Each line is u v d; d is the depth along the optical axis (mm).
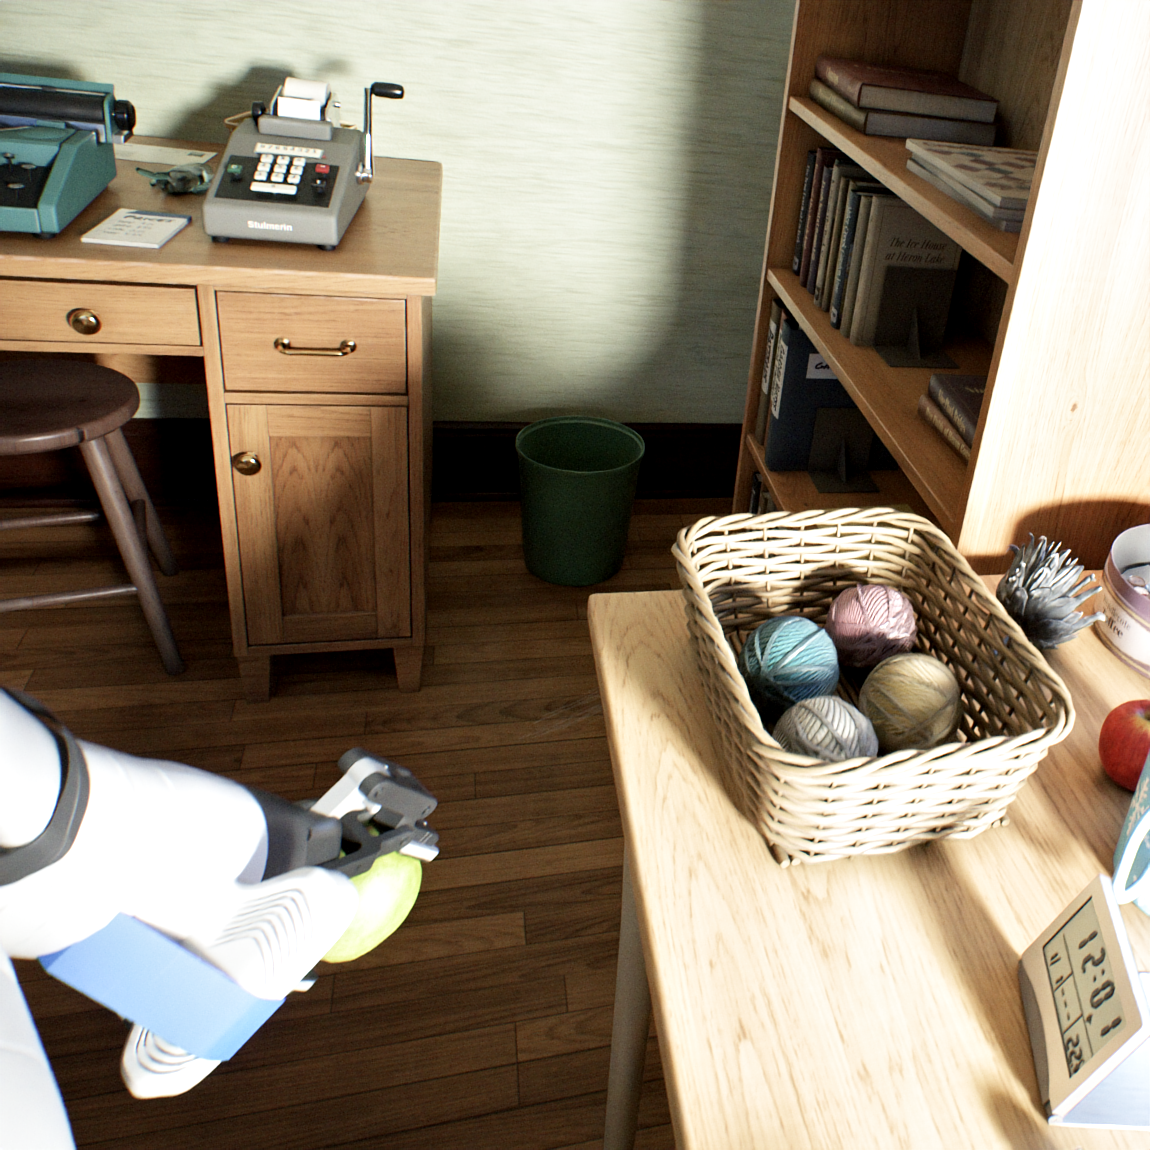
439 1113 1257
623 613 935
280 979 404
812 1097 579
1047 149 986
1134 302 1088
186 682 1804
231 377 1543
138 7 1874
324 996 1360
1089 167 1004
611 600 949
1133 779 815
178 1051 388
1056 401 1113
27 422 1608
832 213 1684
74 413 1653
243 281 1469
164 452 2199
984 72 1752
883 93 1547
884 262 1570
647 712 828
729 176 2335
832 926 680
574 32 2112
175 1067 387
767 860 719
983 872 740
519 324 2332
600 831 1669
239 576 1677
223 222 1513
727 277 2435
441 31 2038
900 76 1665
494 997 1397
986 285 1740
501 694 1905
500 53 2087
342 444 1645
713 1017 611
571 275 2321
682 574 816
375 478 1677
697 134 2274
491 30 2064
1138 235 1055
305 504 1668
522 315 2326
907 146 1386
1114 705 932
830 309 1713
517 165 2187
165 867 388
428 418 1962
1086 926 635
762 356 1961
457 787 1700
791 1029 613
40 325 1437
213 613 1969
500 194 2202
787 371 1823
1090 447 1154
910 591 951
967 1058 615
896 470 1984
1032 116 1604
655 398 2511
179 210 1624
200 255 1478
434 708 1847
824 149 1754
